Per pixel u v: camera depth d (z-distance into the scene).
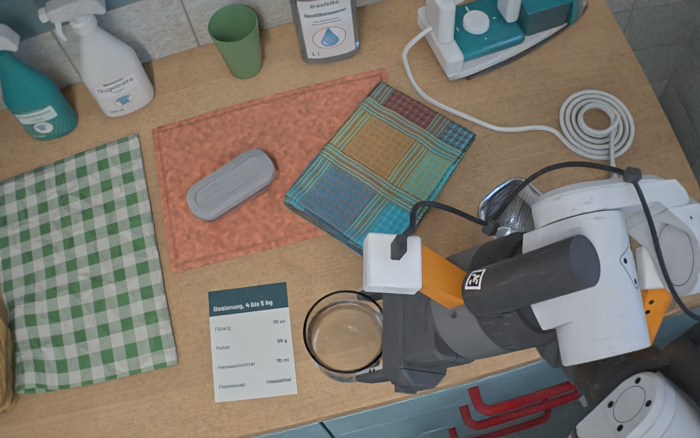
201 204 0.937
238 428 0.863
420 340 0.580
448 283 0.500
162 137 1.034
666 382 0.526
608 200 0.469
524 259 0.456
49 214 0.995
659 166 0.966
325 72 1.064
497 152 0.991
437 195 0.955
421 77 1.049
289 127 1.025
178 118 1.050
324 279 0.934
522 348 0.524
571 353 0.463
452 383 0.871
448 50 0.993
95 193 1.003
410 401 0.908
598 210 0.468
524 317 0.505
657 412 0.500
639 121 0.997
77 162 1.024
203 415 0.872
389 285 0.461
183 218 0.979
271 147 1.013
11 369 0.880
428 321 0.572
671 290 0.471
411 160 0.975
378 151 0.986
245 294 0.933
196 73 1.081
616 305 0.451
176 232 0.971
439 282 0.489
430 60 1.060
